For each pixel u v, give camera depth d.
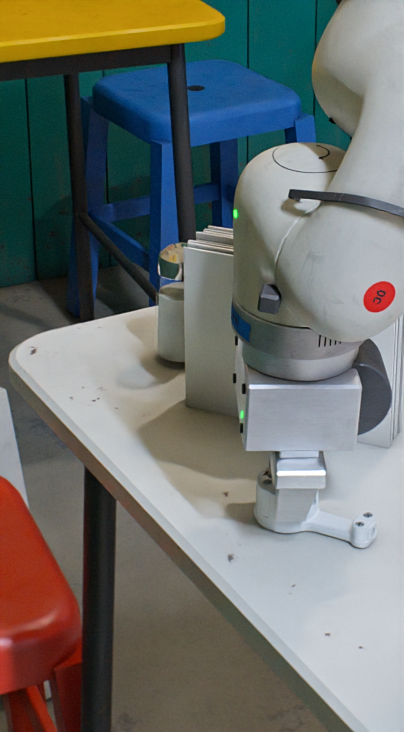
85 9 2.019
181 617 2.008
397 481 0.969
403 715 0.768
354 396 0.850
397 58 0.755
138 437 1.012
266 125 2.553
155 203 2.495
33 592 1.299
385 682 0.791
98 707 1.236
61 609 1.281
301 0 3.016
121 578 2.083
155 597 2.046
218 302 1.010
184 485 0.959
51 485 2.293
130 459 0.986
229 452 0.997
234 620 0.859
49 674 1.269
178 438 1.011
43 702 1.539
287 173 0.807
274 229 0.796
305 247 0.772
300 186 0.800
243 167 3.092
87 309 2.684
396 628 0.832
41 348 1.125
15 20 1.960
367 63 0.767
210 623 1.997
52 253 2.952
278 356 0.837
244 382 0.858
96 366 1.102
